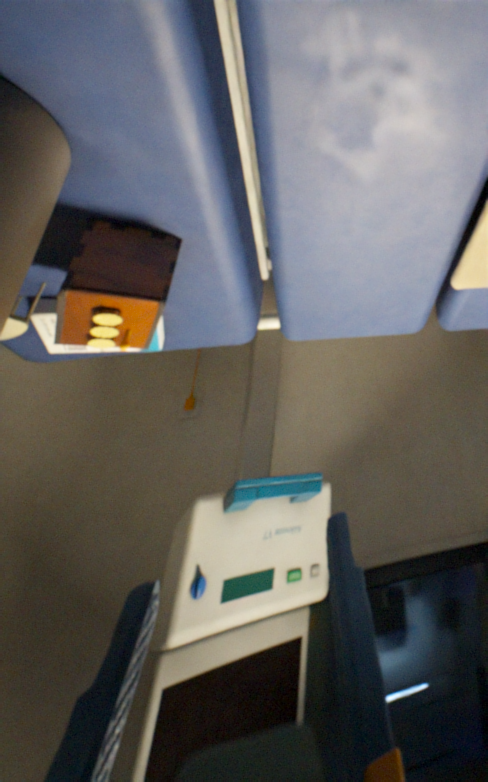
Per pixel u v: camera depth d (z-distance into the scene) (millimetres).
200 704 1000
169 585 1064
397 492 1827
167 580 1117
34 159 364
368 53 395
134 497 1622
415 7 370
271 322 892
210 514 1056
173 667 1002
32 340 655
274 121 434
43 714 1346
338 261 643
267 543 1093
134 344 551
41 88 369
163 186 473
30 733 1326
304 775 64
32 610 1441
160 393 1814
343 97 427
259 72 394
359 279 693
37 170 366
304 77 402
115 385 1795
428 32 390
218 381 1889
